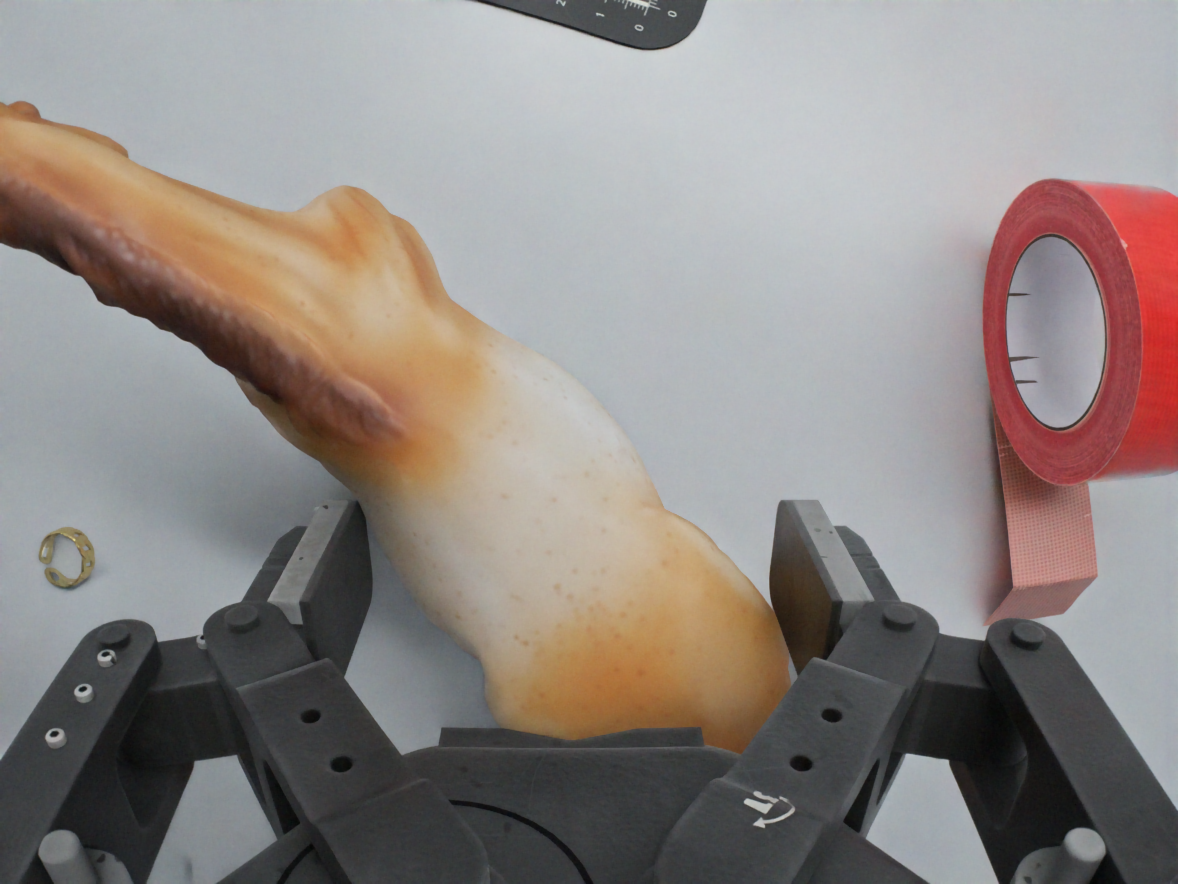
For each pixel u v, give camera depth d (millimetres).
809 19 243
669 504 261
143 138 243
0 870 69
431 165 247
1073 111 247
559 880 77
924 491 262
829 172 249
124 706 98
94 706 95
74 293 248
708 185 249
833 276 253
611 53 244
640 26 241
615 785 89
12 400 252
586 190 249
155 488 257
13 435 253
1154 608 270
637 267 252
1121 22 243
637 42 241
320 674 97
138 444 255
